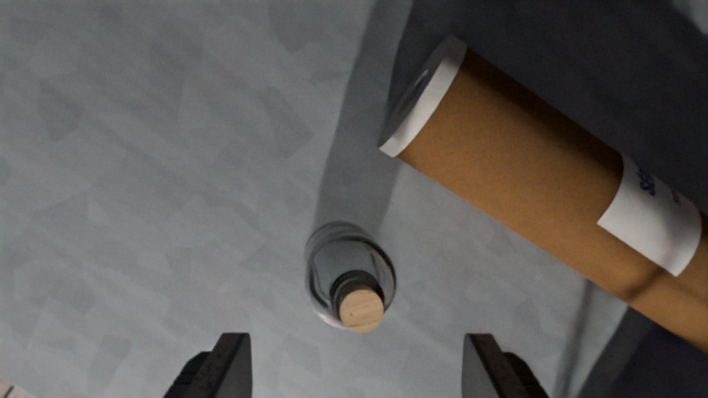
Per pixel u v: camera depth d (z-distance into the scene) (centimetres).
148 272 24.3
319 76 24.6
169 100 23.7
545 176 20.1
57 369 24.1
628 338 28.3
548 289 27.3
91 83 23.2
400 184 25.7
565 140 20.3
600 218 20.7
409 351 26.6
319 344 25.8
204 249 24.6
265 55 24.1
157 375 24.8
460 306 26.7
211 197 24.4
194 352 25.0
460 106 19.3
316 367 25.9
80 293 24.0
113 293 24.2
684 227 21.1
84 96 23.2
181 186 24.2
